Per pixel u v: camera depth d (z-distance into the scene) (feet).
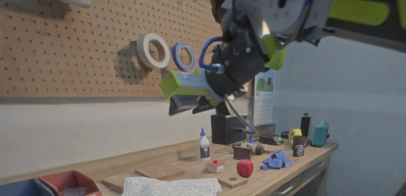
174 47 3.151
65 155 2.632
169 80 0.954
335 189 7.056
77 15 2.321
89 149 2.819
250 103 5.326
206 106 1.382
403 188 0.915
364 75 5.589
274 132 6.571
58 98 2.439
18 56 2.066
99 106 2.779
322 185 5.956
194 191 2.682
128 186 2.646
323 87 6.228
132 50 2.838
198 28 3.529
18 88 2.121
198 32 3.548
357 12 0.683
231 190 2.837
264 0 0.823
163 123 3.573
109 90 2.750
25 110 2.256
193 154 4.194
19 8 2.043
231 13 0.927
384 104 5.559
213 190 2.740
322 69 6.086
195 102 1.155
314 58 6.105
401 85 5.243
